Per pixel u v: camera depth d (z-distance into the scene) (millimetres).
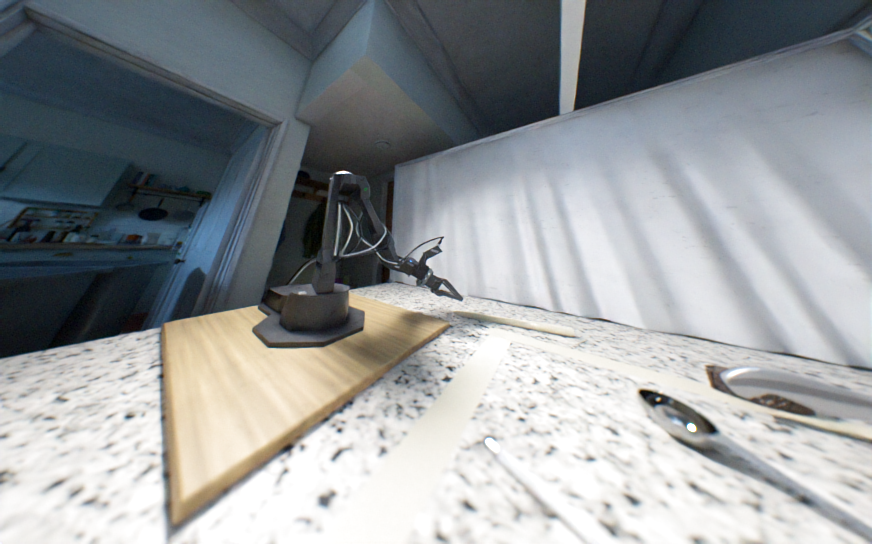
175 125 2636
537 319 476
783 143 417
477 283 687
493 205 746
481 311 523
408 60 1226
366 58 886
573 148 641
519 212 688
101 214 2255
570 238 578
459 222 802
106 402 203
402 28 1274
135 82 1921
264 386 218
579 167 613
